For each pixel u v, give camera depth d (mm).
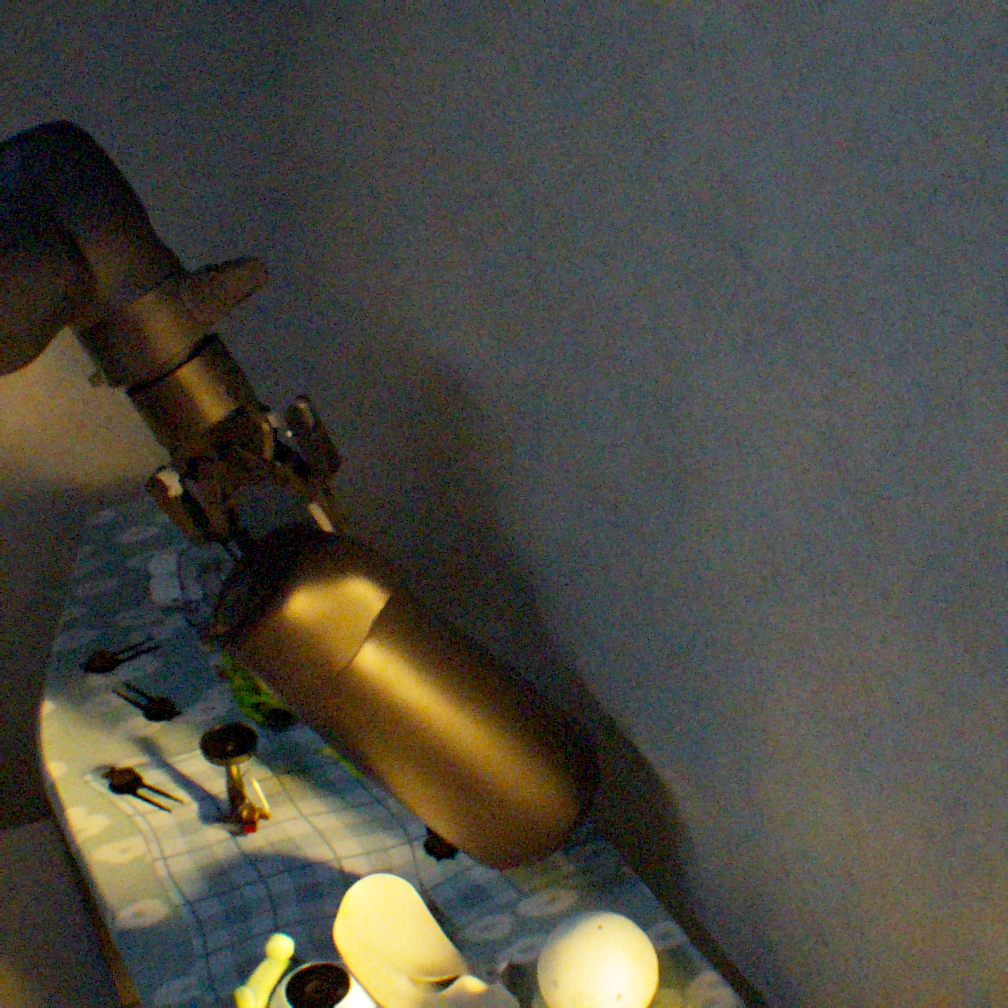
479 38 1517
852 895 1290
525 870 1488
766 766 1361
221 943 1416
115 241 1234
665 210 1307
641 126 1309
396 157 1743
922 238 1048
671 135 1275
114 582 1863
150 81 1927
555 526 1607
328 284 2007
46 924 1519
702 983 1376
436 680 1303
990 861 1126
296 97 1963
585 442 1514
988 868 1130
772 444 1249
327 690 1276
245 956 1404
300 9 1890
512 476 1668
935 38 995
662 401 1377
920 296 1062
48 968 1474
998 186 977
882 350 1109
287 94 1987
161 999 1364
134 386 1281
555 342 1521
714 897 1493
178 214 2003
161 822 1541
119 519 1969
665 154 1288
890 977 1267
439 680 1305
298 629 1255
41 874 1573
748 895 1437
